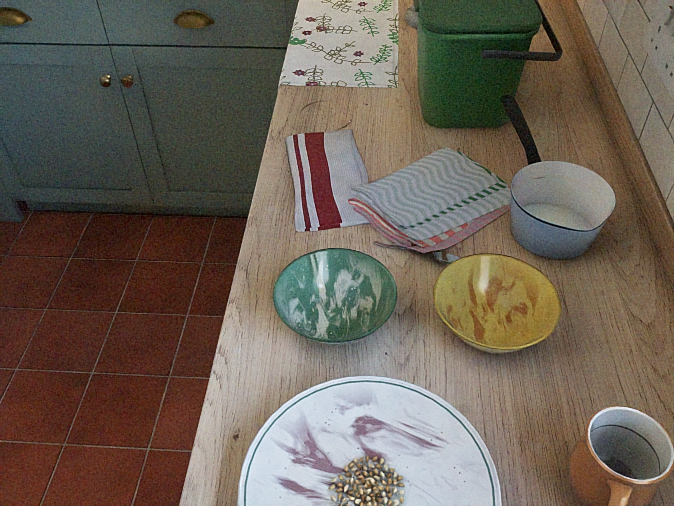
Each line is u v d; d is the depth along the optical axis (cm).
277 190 105.8
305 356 82.7
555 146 113.0
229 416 76.8
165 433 176.6
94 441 175.2
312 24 146.2
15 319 205.4
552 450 73.1
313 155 110.2
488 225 99.2
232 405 77.8
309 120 119.7
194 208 236.6
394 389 75.1
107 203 228.1
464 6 106.5
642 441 67.4
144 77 192.6
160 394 185.3
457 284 86.2
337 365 81.6
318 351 83.2
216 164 213.8
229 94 194.8
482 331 83.6
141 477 167.9
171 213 239.0
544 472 71.3
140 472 169.1
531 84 127.2
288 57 135.5
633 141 105.3
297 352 83.1
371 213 98.5
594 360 81.5
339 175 107.3
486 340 82.6
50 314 206.7
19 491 165.7
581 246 91.3
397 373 80.6
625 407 66.0
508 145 113.4
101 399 184.4
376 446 71.2
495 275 87.1
